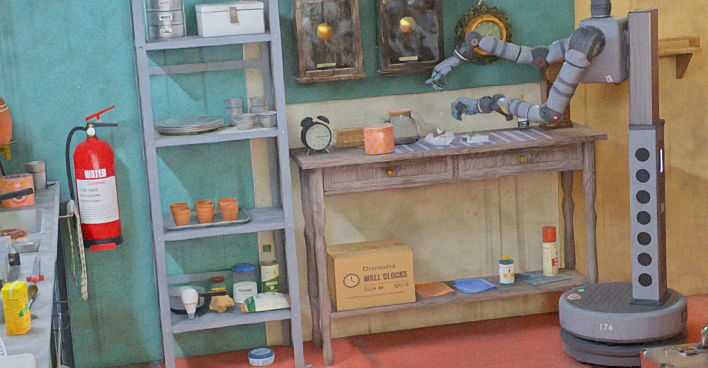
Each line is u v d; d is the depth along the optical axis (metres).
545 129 5.038
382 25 4.863
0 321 2.966
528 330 5.125
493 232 5.230
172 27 4.601
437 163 4.805
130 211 4.916
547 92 5.008
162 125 4.768
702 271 5.449
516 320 5.262
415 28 4.986
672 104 5.290
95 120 4.830
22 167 4.806
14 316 2.848
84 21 4.759
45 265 3.460
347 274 4.820
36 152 4.807
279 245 5.045
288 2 4.885
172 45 4.535
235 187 4.982
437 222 5.174
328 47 4.931
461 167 4.822
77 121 4.817
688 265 5.431
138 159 4.887
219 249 5.012
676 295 4.715
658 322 4.535
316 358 4.945
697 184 5.375
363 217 5.108
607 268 5.360
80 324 4.953
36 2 4.714
